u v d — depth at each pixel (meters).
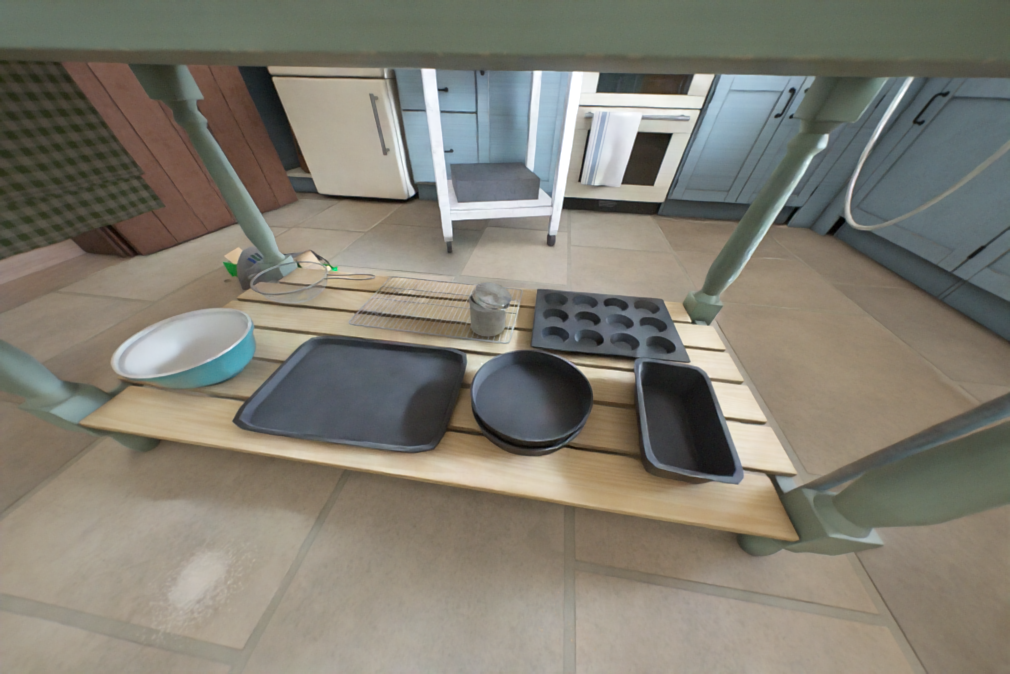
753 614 0.497
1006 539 0.584
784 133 1.506
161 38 0.132
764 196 0.627
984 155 1.110
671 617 0.492
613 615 0.493
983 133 1.121
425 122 1.702
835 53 0.107
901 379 0.895
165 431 0.549
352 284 0.938
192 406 0.591
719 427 0.499
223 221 1.647
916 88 1.331
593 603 0.504
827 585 0.527
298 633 0.472
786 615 0.496
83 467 0.662
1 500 0.610
